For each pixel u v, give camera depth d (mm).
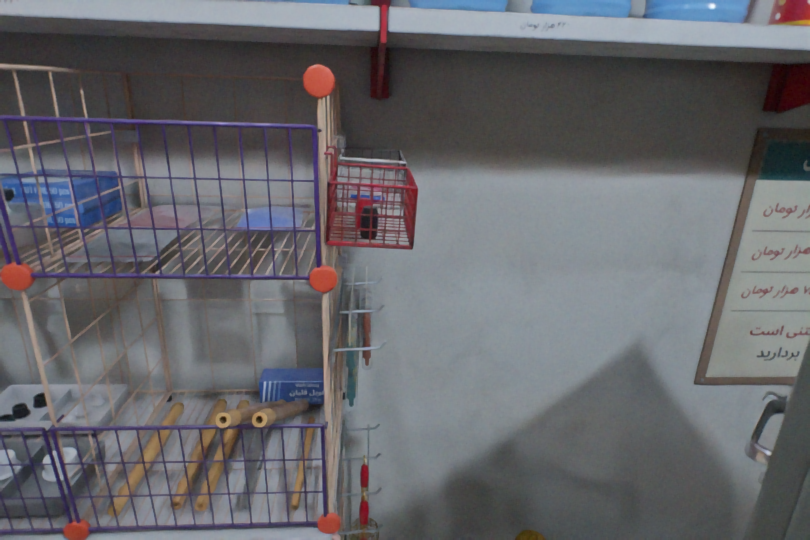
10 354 1040
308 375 1029
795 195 1030
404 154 958
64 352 1046
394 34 656
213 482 793
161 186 948
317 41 804
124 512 776
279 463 887
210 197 961
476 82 923
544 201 1006
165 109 904
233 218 977
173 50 874
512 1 883
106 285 975
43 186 766
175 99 900
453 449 1191
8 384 1062
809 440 331
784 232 1056
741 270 1078
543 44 720
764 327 1129
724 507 1308
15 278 593
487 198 996
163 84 890
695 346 1141
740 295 1098
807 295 1109
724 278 1082
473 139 957
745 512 1319
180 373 1079
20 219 685
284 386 1008
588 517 1289
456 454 1197
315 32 666
